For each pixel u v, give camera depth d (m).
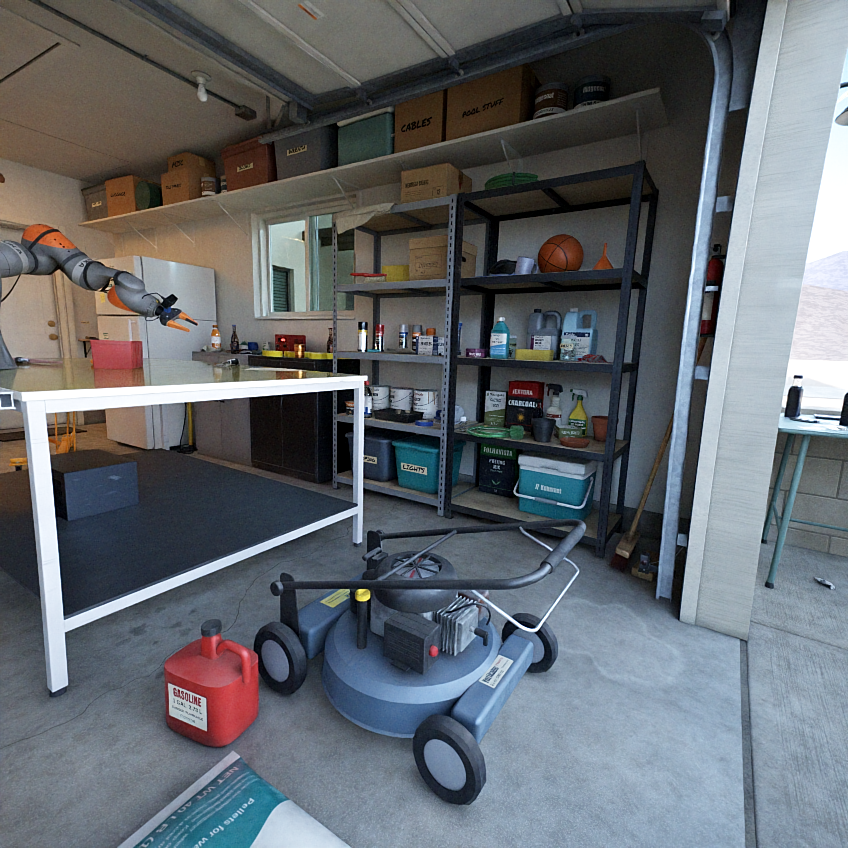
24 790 1.105
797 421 2.238
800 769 1.223
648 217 2.460
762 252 1.579
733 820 1.083
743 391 1.649
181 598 1.881
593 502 2.784
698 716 1.371
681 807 1.104
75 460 2.206
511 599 1.941
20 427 5.039
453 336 2.651
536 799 1.103
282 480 3.478
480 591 1.460
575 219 2.660
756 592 2.088
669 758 1.228
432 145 2.684
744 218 1.586
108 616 1.756
